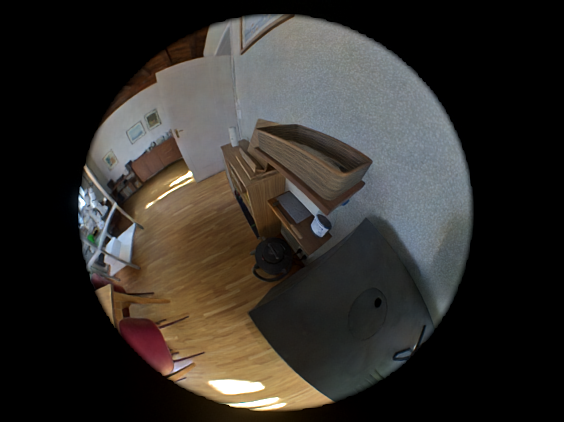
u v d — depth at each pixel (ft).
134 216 4.281
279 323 0.378
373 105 0.411
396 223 0.674
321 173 0.601
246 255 3.544
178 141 3.575
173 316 1.847
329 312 0.395
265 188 1.980
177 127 3.071
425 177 0.318
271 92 1.172
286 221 1.829
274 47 0.471
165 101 1.791
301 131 1.199
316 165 0.602
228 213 4.549
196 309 2.257
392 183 0.610
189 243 3.652
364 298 0.406
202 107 3.148
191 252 3.445
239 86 1.694
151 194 5.587
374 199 0.835
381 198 0.761
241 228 4.145
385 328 0.240
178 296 2.373
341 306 0.405
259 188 1.897
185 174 6.667
